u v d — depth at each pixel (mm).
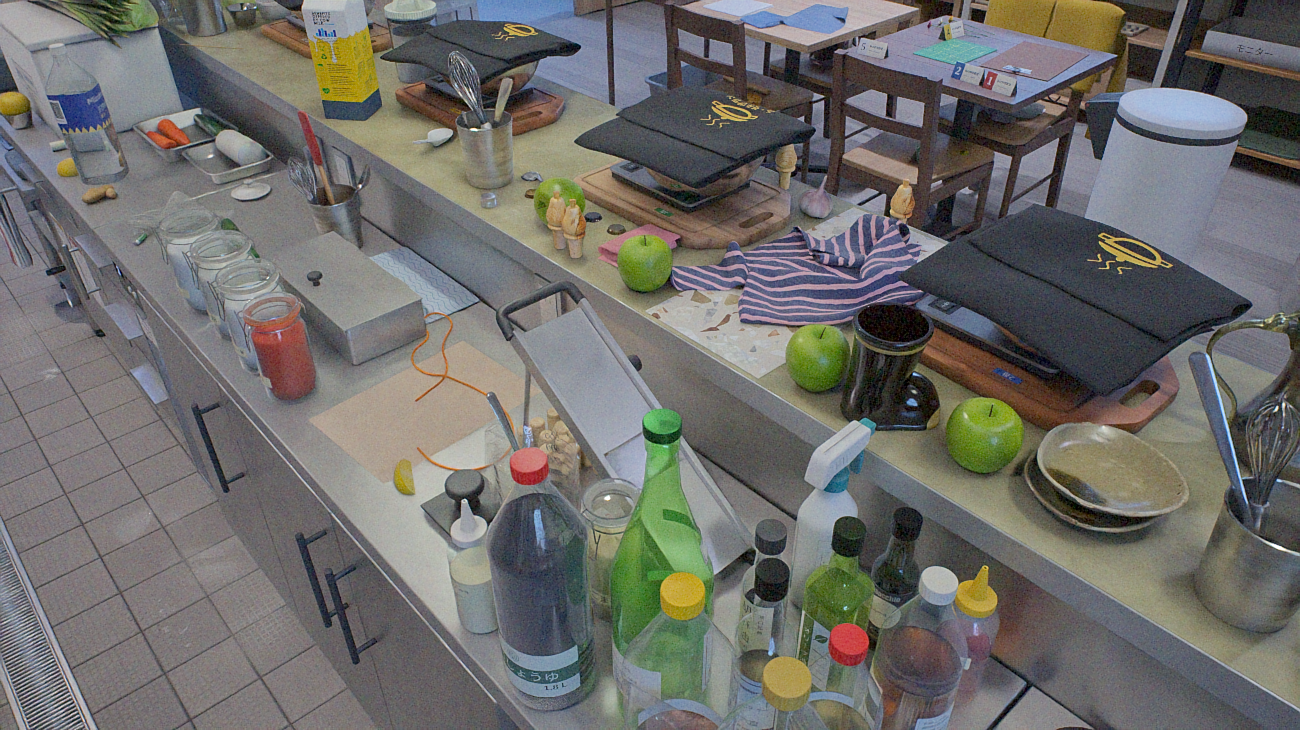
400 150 1776
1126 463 999
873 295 1298
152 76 2382
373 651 1500
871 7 3555
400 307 1549
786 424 1151
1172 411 1112
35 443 2618
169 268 1816
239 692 1954
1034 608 991
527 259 1477
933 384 1102
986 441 981
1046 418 1076
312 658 2022
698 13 3230
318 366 1544
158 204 2047
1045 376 1127
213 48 2307
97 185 2131
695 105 1551
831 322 1253
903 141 3173
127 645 2055
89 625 2100
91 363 2931
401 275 1767
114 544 2301
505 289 1621
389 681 1500
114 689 1963
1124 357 981
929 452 1056
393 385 1499
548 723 1004
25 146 2322
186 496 2437
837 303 1300
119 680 1981
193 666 2008
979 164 3046
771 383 1165
